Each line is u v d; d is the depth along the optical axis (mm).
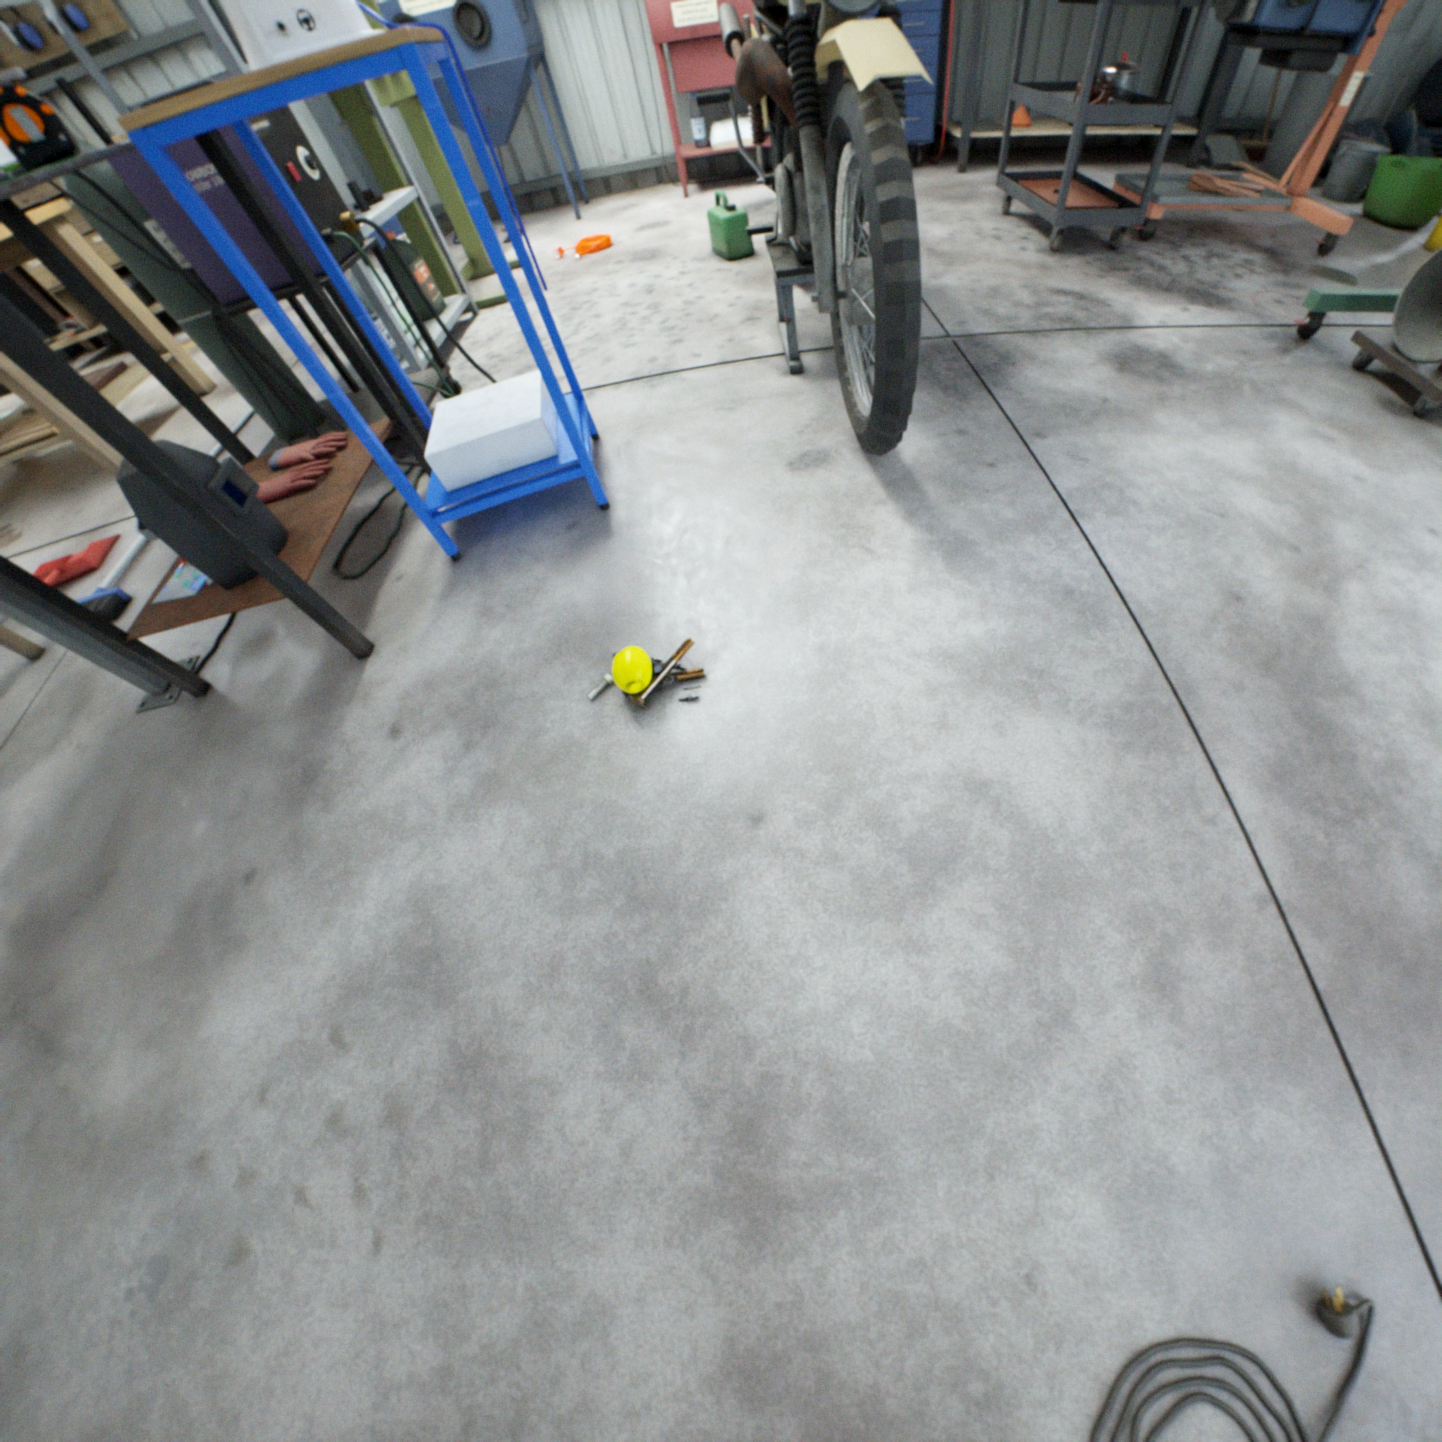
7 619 1453
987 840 847
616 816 913
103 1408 526
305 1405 533
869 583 1123
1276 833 807
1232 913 756
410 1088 720
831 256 991
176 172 585
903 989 753
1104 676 975
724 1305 581
